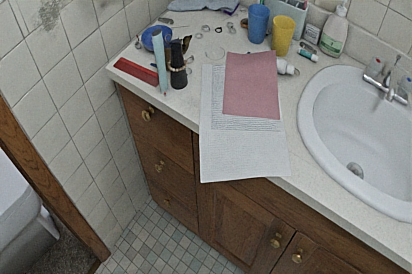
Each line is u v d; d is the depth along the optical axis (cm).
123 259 127.6
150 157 100.4
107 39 79.5
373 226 49.6
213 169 59.9
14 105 59.0
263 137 61.2
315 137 59.8
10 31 50.8
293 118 64.3
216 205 92.0
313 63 75.3
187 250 130.4
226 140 60.8
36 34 57.4
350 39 74.3
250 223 83.0
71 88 74.2
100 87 85.0
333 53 75.6
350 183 53.5
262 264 97.6
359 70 72.7
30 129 65.9
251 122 63.5
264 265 97.1
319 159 57.0
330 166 55.8
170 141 82.2
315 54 77.6
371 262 56.6
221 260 127.8
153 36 56.7
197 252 129.9
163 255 129.1
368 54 73.0
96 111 87.6
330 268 69.8
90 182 97.9
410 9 58.8
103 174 103.5
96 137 92.2
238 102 66.8
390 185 68.5
